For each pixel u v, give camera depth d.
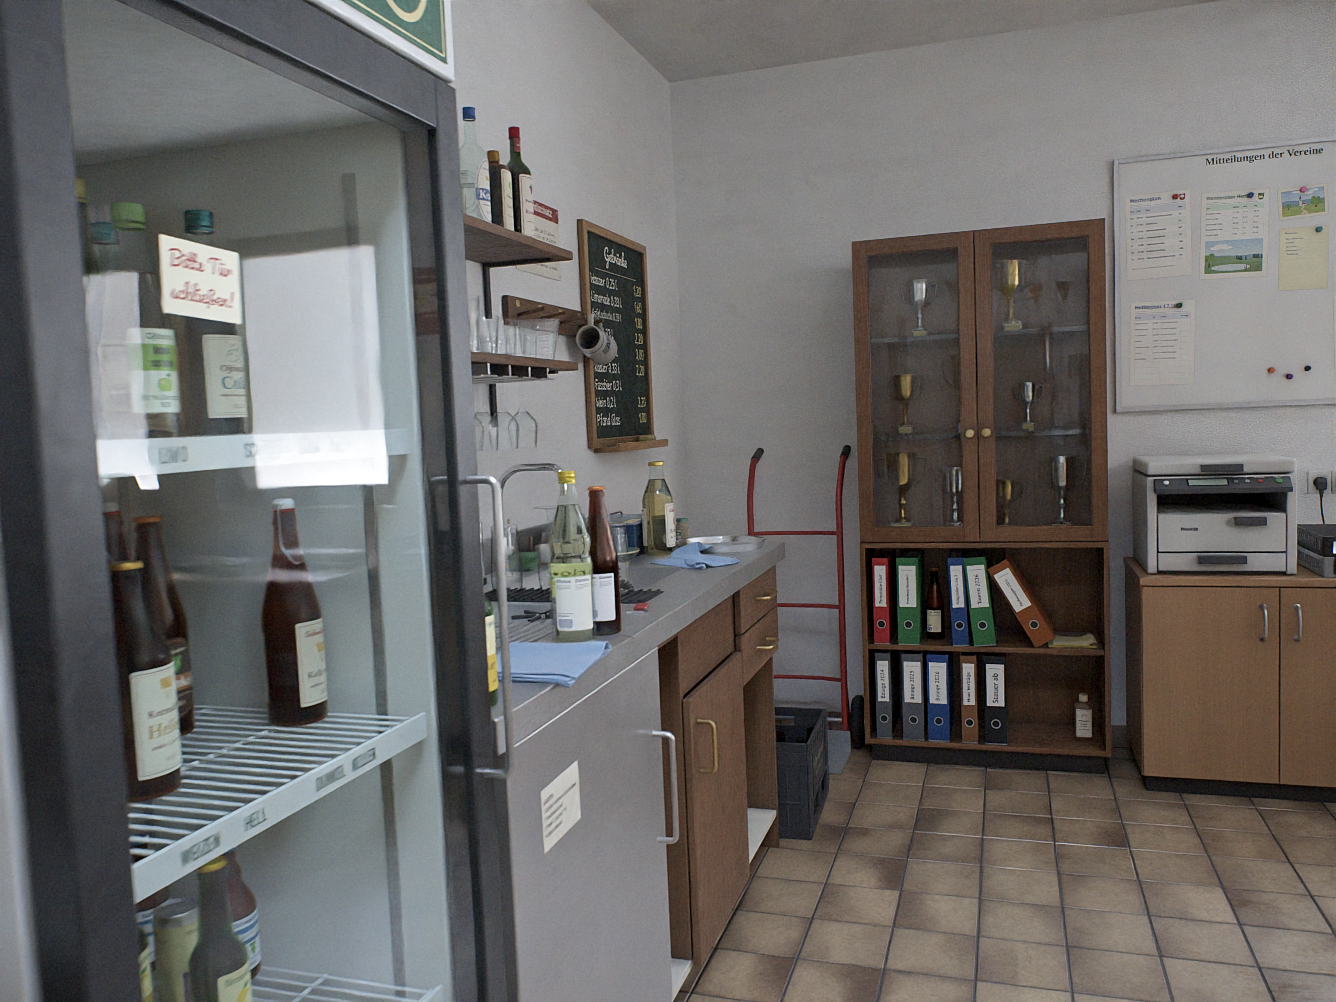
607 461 3.451
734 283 4.161
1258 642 3.241
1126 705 3.813
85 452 0.723
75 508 0.714
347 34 1.023
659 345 3.993
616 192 3.575
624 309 3.590
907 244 3.617
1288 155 3.520
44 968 0.726
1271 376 3.591
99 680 0.731
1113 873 2.830
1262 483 3.222
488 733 1.273
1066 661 3.861
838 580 3.870
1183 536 3.325
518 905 1.364
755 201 4.107
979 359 3.575
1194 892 2.702
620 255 3.561
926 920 2.613
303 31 0.958
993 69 3.796
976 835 3.119
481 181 2.330
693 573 2.484
